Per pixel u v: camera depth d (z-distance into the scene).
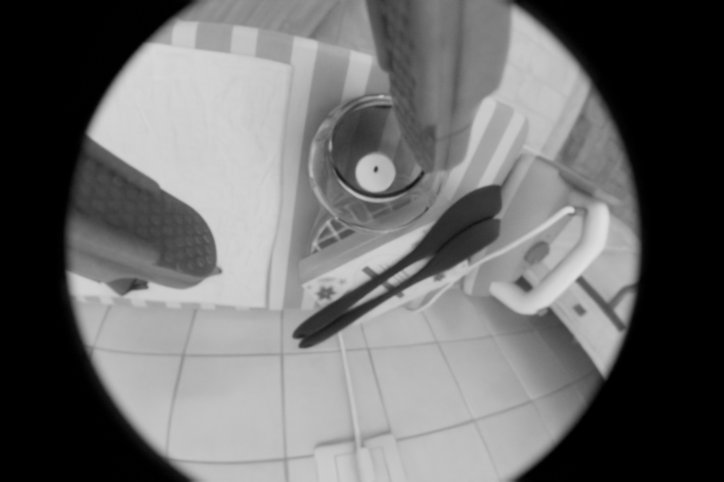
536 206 0.305
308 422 0.332
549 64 1.041
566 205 0.299
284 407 0.341
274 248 0.318
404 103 0.063
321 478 0.273
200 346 0.377
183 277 0.069
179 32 0.165
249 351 0.393
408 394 0.398
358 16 0.828
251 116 0.220
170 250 0.067
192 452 0.262
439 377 0.436
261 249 0.314
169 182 0.238
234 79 0.198
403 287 0.283
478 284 0.427
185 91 0.194
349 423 0.343
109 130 0.193
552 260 0.471
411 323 0.523
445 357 0.474
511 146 0.295
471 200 0.230
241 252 0.311
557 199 0.289
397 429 0.350
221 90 0.201
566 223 0.323
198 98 0.200
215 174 0.245
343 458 0.298
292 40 0.191
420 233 0.250
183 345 0.370
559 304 0.409
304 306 0.402
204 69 0.187
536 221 0.313
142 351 0.341
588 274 0.461
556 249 0.517
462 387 0.428
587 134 1.342
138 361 0.327
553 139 1.323
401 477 0.291
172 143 0.217
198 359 0.360
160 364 0.336
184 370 0.341
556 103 1.182
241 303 0.367
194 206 0.261
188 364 0.349
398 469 0.299
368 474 0.271
